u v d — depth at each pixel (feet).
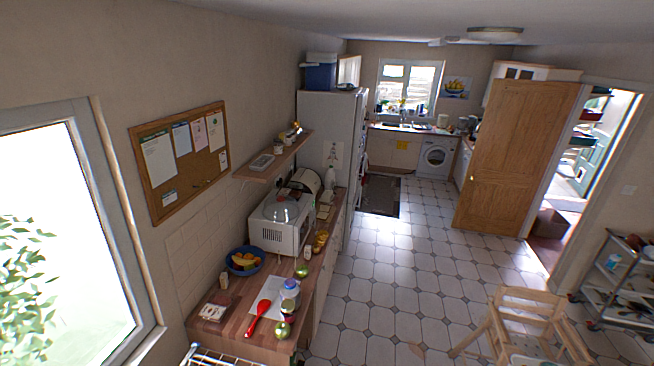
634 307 8.292
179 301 4.620
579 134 11.392
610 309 8.303
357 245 11.558
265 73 6.656
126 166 3.312
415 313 8.689
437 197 15.620
